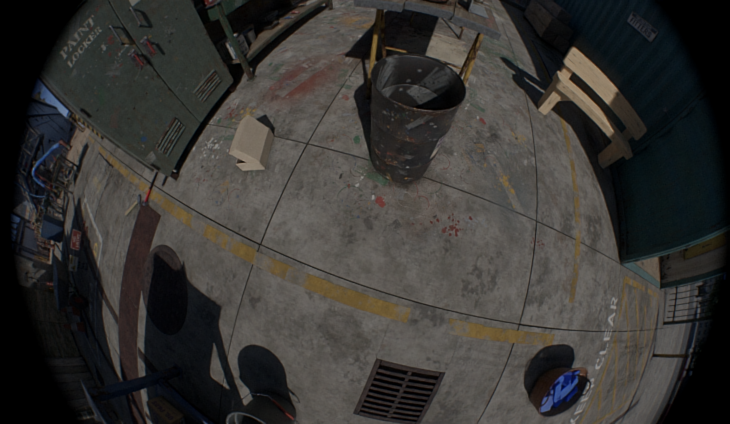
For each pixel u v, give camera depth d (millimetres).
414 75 818
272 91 1410
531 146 1295
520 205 1150
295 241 1076
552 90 1178
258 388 818
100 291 822
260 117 1327
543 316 941
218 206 1127
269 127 1296
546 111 1375
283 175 1186
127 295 881
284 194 1151
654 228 613
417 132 726
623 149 904
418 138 761
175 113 934
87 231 994
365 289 1012
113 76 319
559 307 949
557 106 1496
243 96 1411
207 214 1111
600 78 752
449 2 621
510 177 1204
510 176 1208
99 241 988
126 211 1078
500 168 1223
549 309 952
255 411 584
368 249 1070
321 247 1070
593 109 940
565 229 1105
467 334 937
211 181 1178
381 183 1170
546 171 1236
